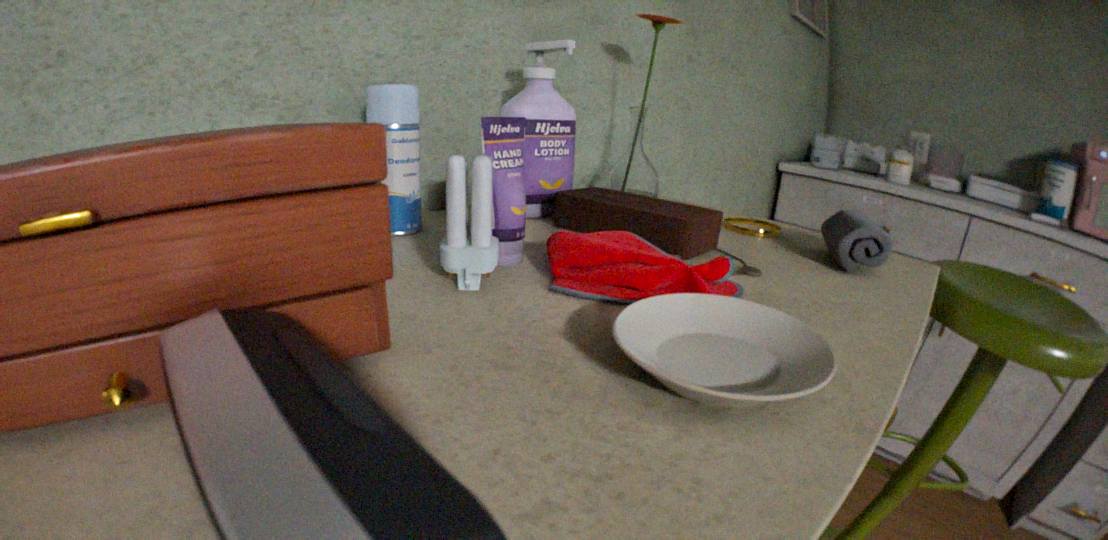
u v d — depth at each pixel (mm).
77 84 293
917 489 815
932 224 778
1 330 122
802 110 1108
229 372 108
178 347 125
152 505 122
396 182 421
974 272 456
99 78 303
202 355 118
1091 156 428
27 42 248
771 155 1049
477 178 277
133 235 143
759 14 824
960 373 756
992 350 307
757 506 124
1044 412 534
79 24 269
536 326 263
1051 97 576
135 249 145
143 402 164
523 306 290
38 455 132
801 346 198
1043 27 492
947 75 858
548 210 513
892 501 511
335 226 185
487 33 498
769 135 1008
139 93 330
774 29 884
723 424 170
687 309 244
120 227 139
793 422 165
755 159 996
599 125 654
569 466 154
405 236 442
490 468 154
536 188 494
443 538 70
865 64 1077
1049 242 522
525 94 463
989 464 654
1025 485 598
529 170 484
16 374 129
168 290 157
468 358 230
